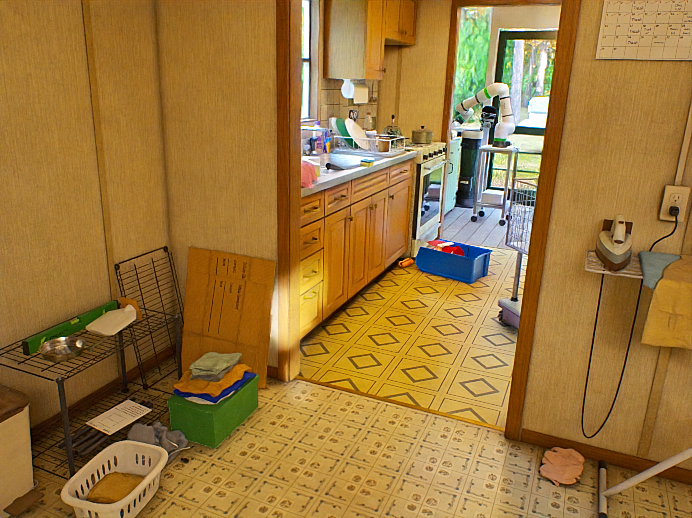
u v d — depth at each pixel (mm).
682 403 2060
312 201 2851
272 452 2229
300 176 2544
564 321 2152
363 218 3555
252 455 2207
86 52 2208
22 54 1967
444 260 4290
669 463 1891
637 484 2115
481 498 2017
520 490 2063
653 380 2074
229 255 2688
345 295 3460
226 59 2430
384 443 2307
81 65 2196
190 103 2561
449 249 4406
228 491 2011
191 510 1917
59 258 2232
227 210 2635
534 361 2240
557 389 2233
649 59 1816
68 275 2284
